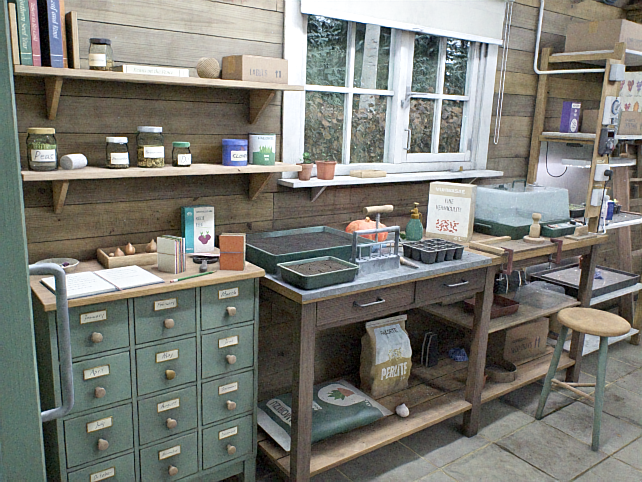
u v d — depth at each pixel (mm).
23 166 1773
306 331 1856
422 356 2899
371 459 2379
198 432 1887
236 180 2231
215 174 2171
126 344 1672
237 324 1892
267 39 2187
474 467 2351
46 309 1496
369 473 2287
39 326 1654
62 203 1798
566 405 2896
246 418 1994
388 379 2592
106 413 1678
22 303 566
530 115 3291
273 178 2331
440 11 2612
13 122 529
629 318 3910
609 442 2574
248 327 1920
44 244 1855
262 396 2529
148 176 1824
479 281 2368
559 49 3331
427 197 2909
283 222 2406
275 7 2179
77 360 1595
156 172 1836
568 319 2520
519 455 2448
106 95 1877
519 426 2680
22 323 570
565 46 3188
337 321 1938
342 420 2219
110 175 1751
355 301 1959
